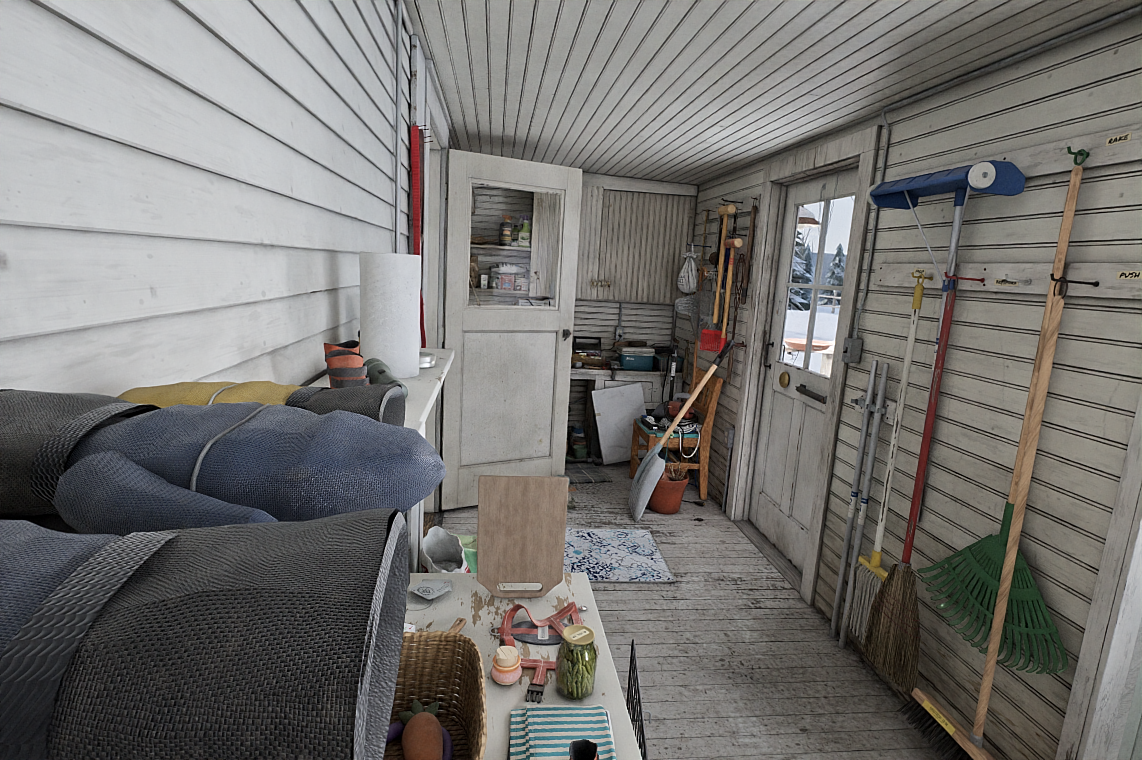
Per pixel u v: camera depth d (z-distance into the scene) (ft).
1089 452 5.158
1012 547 5.441
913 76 6.654
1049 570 5.484
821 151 9.494
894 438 7.304
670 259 15.738
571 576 5.623
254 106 2.571
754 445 12.166
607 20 5.939
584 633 4.046
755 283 11.720
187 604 0.531
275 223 2.863
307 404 1.498
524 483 5.017
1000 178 5.707
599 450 16.389
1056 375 5.486
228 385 1.577
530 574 5.171
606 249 15.502
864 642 7.408
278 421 1.130
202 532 0.685
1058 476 5.430
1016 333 5.921
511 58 7.299
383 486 1.064
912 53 6.054
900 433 7.534
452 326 11.348
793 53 6.337
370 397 1.528
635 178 15.219
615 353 16.976
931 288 7.089
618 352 15.966
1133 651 4.979
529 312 12.075
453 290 11.229
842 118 8.484
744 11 5.476
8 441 1.012
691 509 12.985
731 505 12.487
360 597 0.559
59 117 1.428
